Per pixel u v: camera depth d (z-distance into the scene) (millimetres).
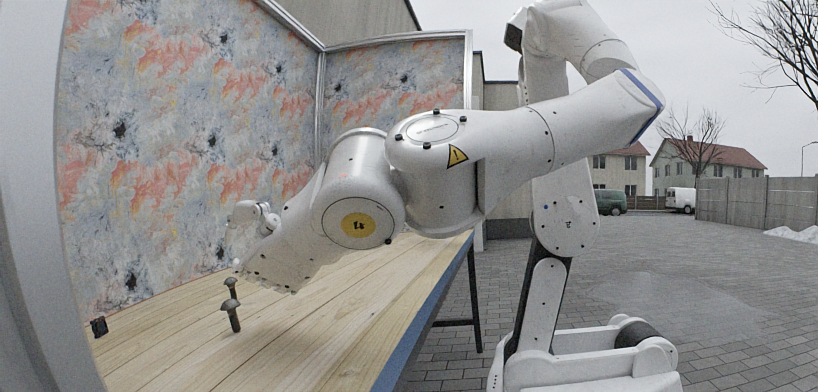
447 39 1303
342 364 247
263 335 286
